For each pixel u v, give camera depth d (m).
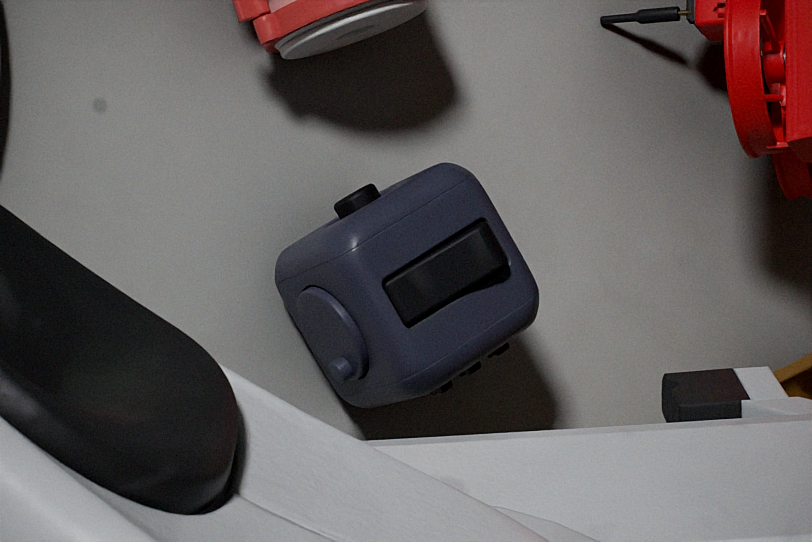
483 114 0.383
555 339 0.382
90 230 0.344
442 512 0.105
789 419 0.212
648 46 0.403
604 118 0.395
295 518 0.096
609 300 0.389
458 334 0.332
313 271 0.335
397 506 0.104
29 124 0.342
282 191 0.362
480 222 0.337
